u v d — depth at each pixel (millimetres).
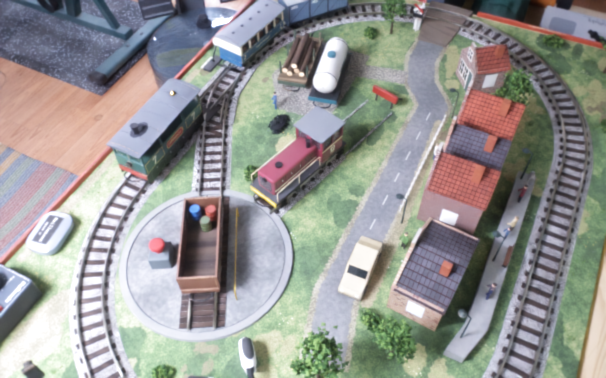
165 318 743
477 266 785
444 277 691
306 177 846
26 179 1905
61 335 736
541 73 1029
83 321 743
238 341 725
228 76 1042
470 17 1147
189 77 1051
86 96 2169
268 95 1015
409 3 1182
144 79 2224
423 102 994
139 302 759
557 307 742
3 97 2176
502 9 1361
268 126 962
